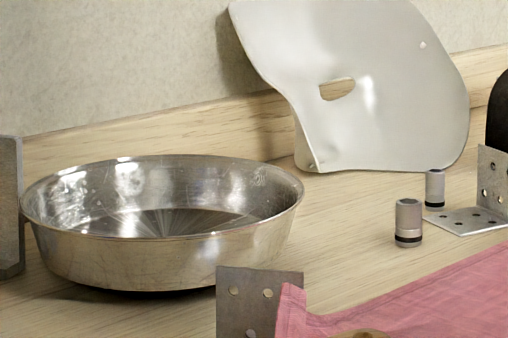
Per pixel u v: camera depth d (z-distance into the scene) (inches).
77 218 26.23
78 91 29.01
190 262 22.43
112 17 29.55
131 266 22.28
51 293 23.48
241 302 20.52
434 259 25.74
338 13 34.20
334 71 33.86
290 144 33.94
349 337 17.84
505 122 32.80
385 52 34.09
